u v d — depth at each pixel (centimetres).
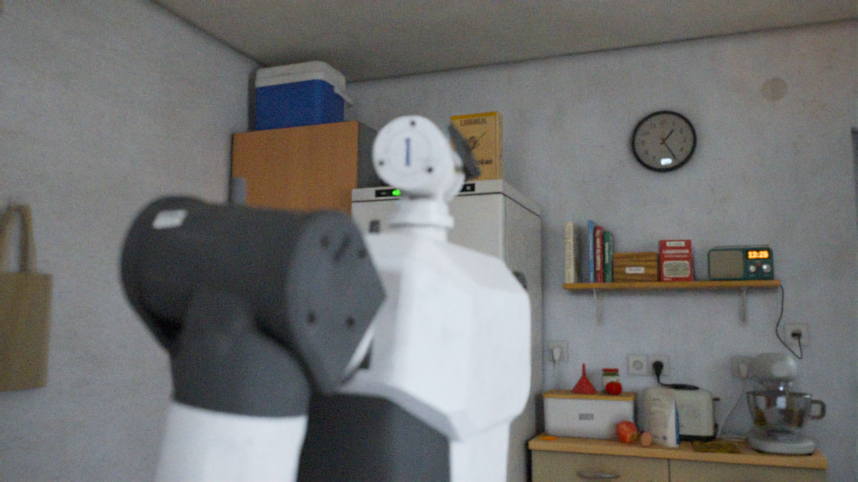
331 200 293.1
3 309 205.2
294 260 43.7
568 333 311.4
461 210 262.6
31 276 215.2
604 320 306.6
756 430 269.7
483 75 338.4
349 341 49.7
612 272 297.7
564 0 269.8
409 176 65.0
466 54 324.4
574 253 297.6
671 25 291.8
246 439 44.9
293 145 302.5
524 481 273.4
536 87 328.6
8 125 214.5
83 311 237.7
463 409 55.9
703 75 303.1
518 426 268.0
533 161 325.3
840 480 269.7
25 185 219.1
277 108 314.2
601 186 313.2
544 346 314.4
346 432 57.4
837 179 281.0
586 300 310.2
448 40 308.5
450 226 68.9
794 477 241.9
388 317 55.7
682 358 294.0
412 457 56.9
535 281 303.1
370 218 275.4
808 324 279.1
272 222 46.5
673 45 308.9
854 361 272.3
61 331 229.4
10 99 215.4
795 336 278.5
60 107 232.1
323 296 46.2
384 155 65.7
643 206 306.0
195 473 44.4
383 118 354.7
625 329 303.1
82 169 239.5
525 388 73.0
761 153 291.8
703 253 295.5
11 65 216.2
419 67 341.2
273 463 46.0
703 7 275.1
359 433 56.9
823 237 280.6
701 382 290.4
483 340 60.1
